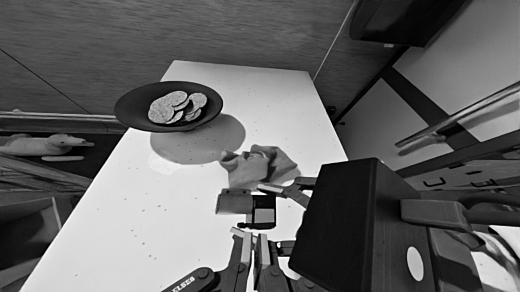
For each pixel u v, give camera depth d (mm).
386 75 872
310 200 83
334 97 1172
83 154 1187
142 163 431
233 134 534
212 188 410
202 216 366
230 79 746
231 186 402
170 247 324
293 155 507
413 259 60
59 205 943
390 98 846
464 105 560
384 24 690
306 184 185
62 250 302
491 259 88
